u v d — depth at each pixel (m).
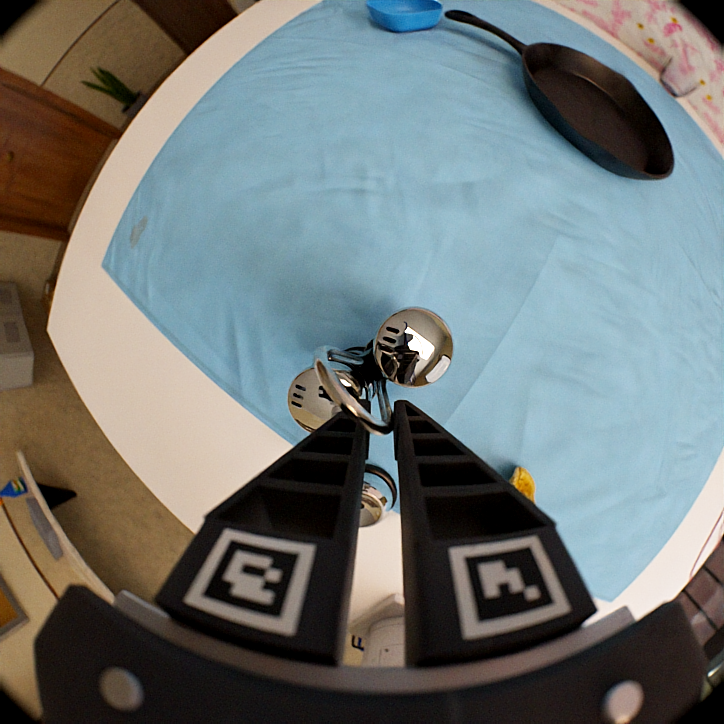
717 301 0.153
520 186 0.208
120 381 0.311
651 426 0.200
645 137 0.142
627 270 0.193
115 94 0.752
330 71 0.221
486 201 0.217
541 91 0.147
